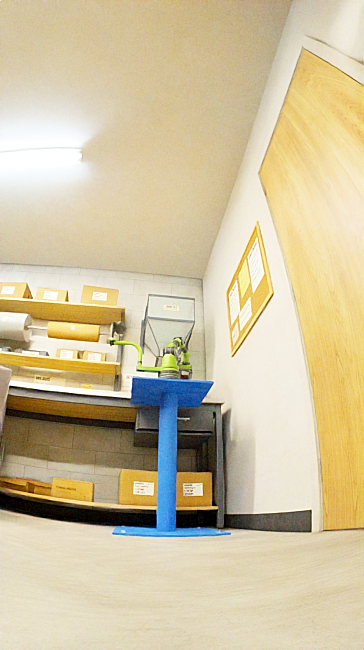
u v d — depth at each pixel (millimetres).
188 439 2294
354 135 898
